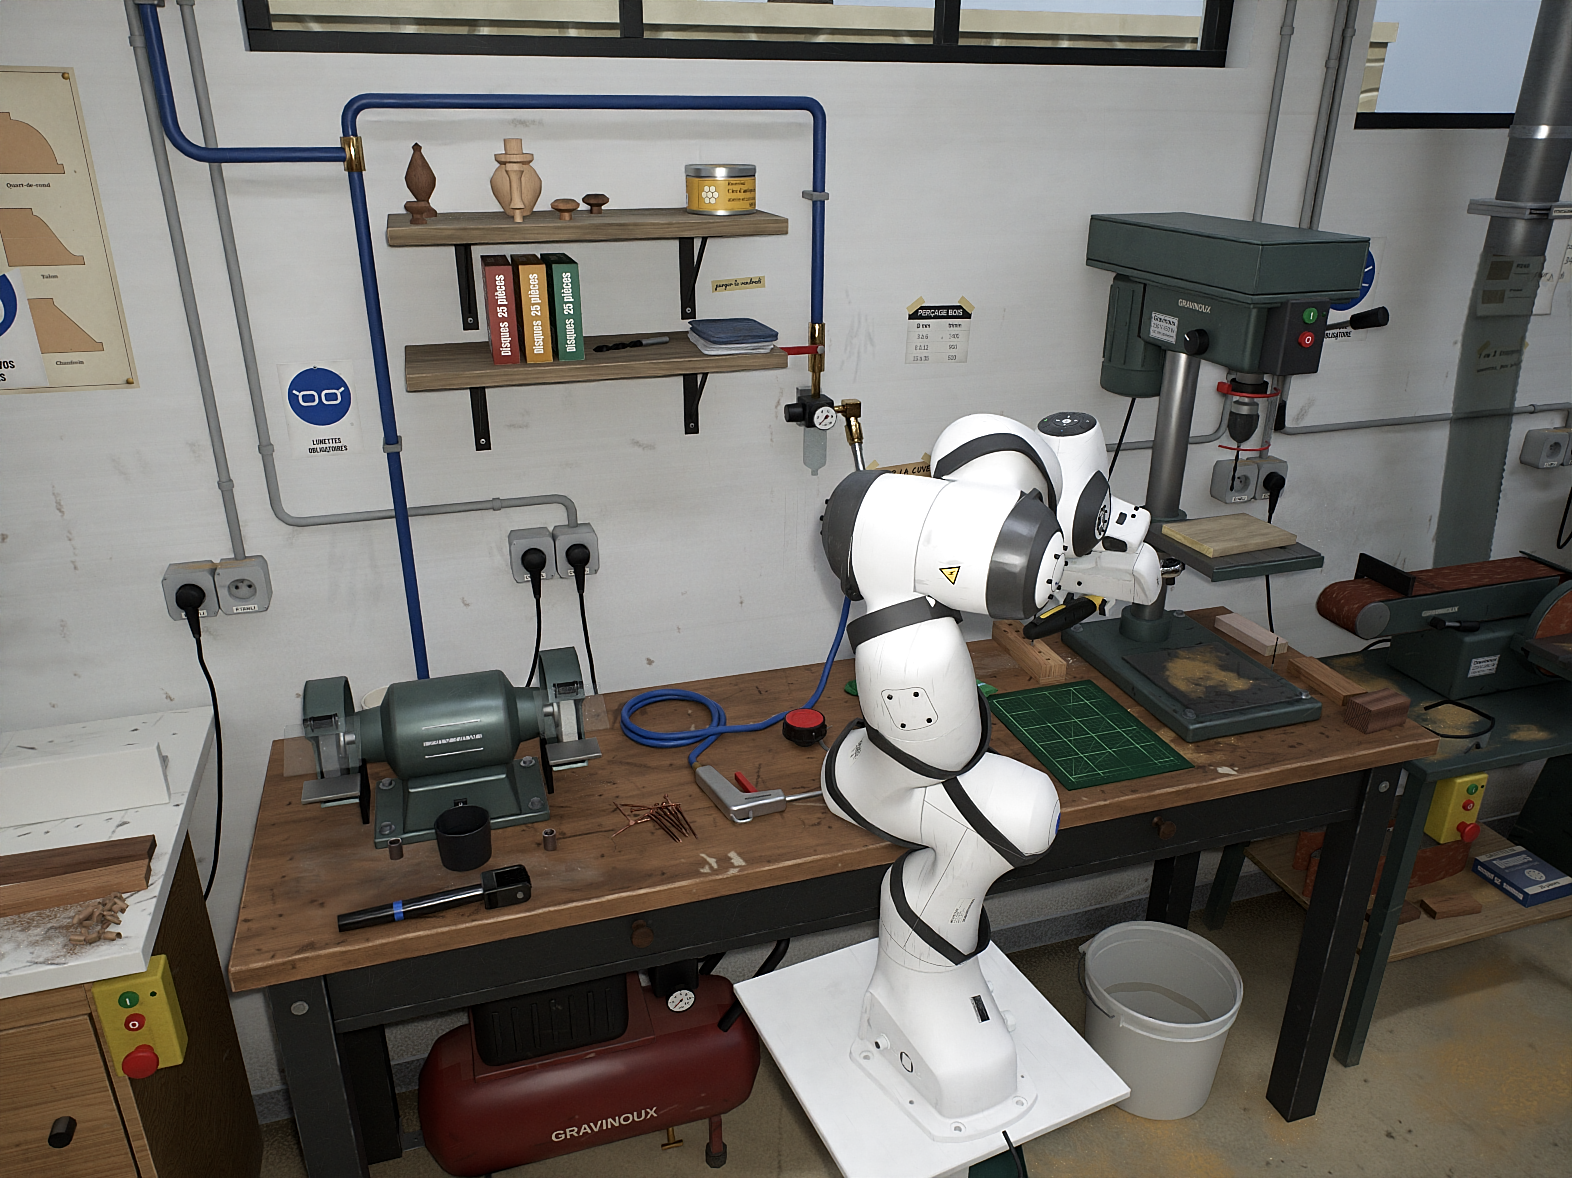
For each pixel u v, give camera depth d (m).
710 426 1.907
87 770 1.500
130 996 1.341
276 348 1.659
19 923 1.323
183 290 1.578
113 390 1.615
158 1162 1.481
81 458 1.635
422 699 1.526
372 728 1.523
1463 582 2.244
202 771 1.668
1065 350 2.058
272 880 1.477
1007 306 1.991
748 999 1.384
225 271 1.602
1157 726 1.855
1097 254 1.943
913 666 0.964
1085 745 1.793
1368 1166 2.071
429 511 1.796
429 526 1.825
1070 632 2.110
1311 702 1.860
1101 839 1.738
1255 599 2.424
